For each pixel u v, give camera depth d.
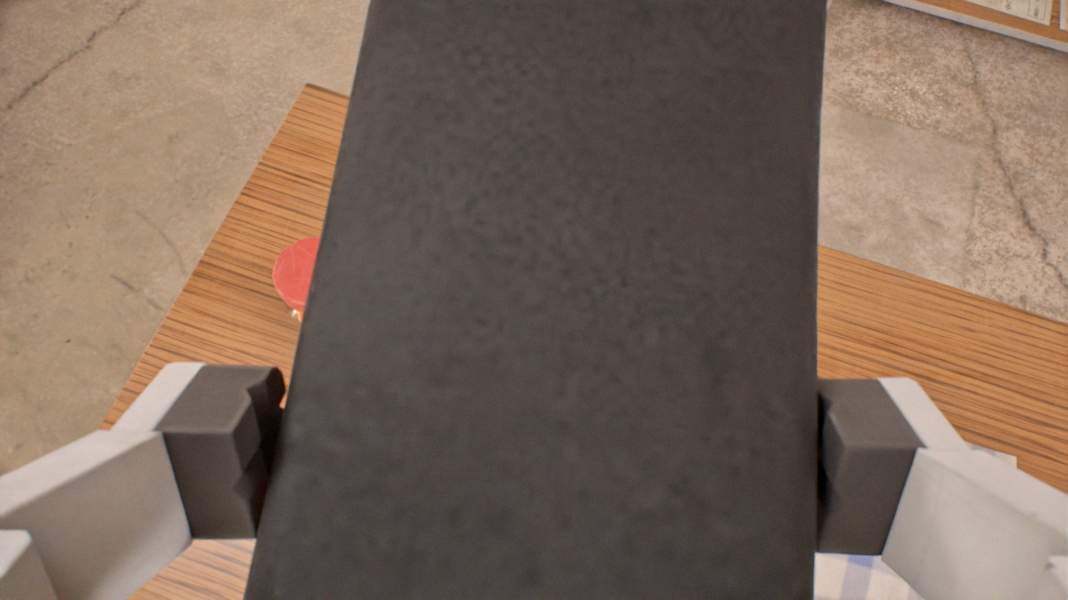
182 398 0.091
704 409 0.089
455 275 0.096
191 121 1.354
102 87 1.376
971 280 1.286
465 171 0.099
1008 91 1.457
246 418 0.090
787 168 0.099
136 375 0.448
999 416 0.459
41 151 1.316
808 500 0.085
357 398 0.093
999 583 0.079
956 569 0.083
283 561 0.089
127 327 1.191
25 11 1.441
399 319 0.095
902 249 1.305
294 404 0.094
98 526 0.081
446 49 0.104
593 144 0.100
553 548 0.087
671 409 0.089
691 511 0.085
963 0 1.414
